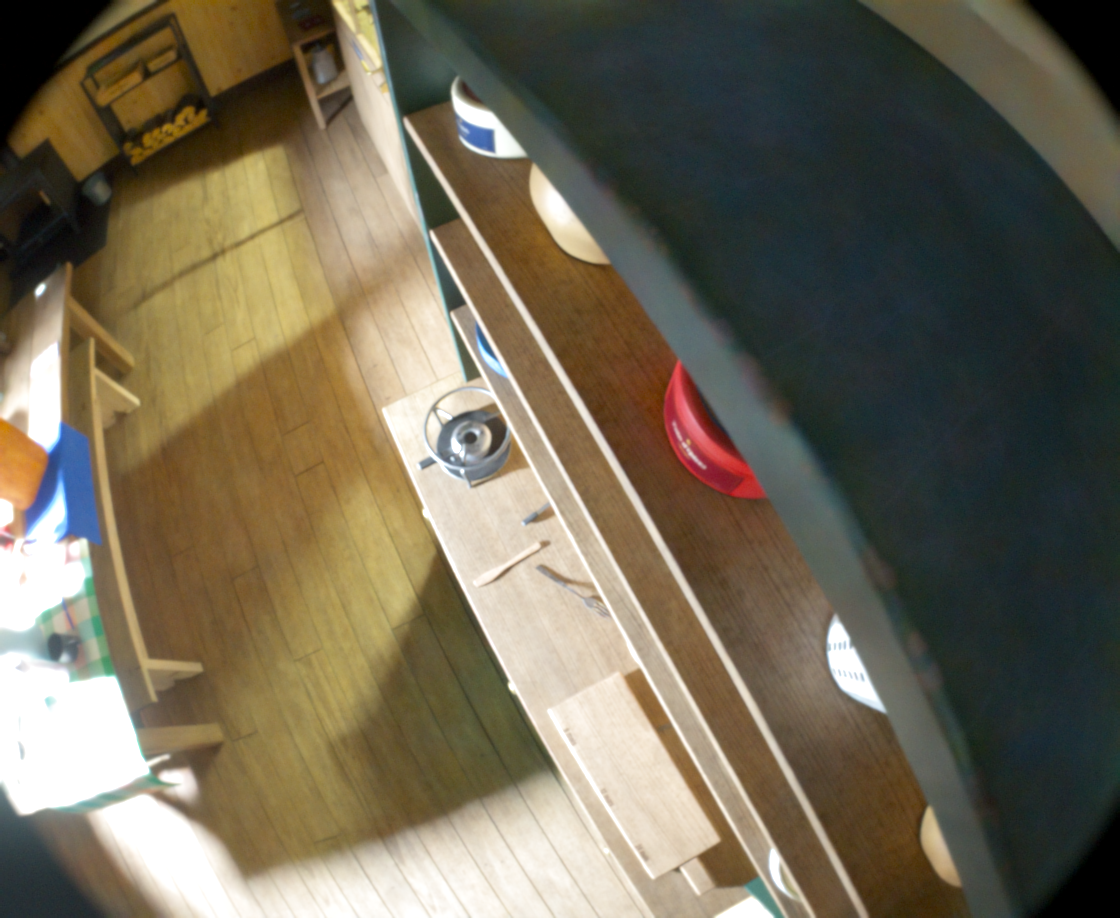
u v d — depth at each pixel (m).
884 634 0.143
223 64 2.848
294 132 2.988
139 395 2.336
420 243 2.634
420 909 1.658
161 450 2.242
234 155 2.935
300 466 2.238
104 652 1.246
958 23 0.220
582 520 0.964
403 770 1.858
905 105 0.217
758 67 0.215
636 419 0.501
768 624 0.444
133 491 2.173
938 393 0.157
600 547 0.949
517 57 0.209
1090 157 0.192
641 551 0.706
